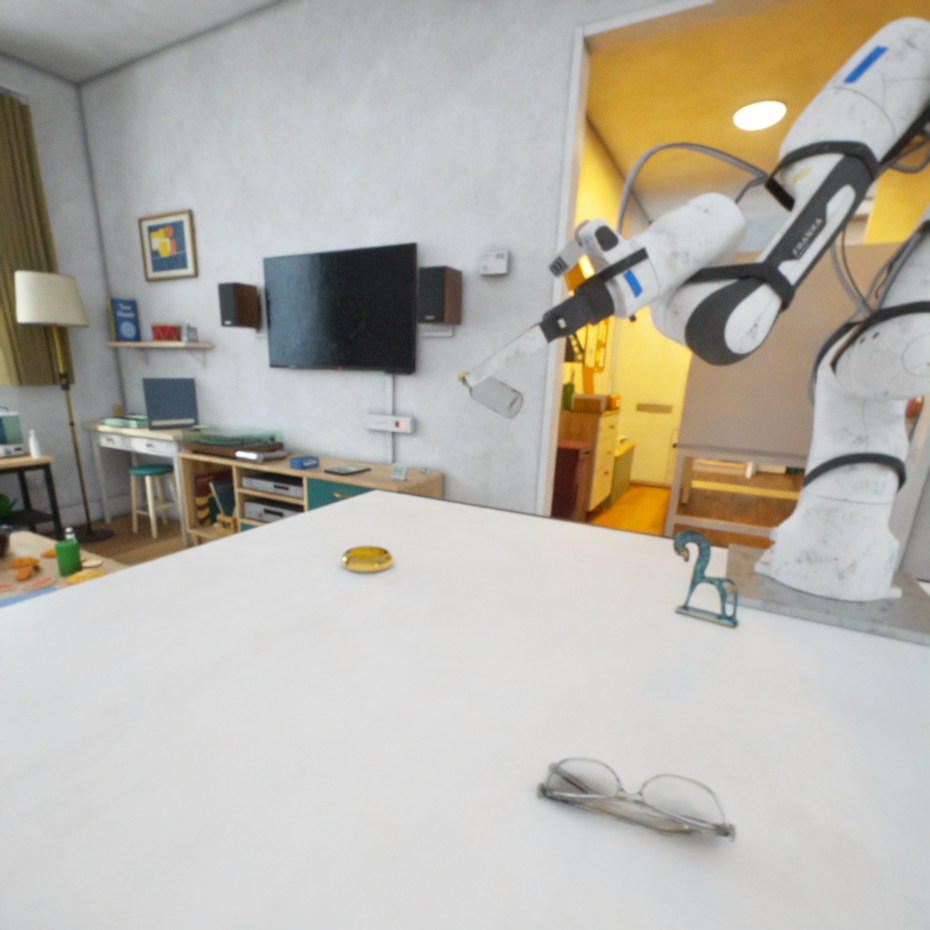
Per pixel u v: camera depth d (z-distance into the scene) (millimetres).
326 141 2500
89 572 1688
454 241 2310
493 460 2472
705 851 367
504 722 496
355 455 2869
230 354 3156
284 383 2998
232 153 2791
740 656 624
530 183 2098
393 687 546
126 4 2489
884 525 738
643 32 1851
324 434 2942
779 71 2890
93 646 605
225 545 948
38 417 3351
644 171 4372
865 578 746
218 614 691
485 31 2046
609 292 681
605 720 503
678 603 763
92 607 699
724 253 675
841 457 722
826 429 754
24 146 2969
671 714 514
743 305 622
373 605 730
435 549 959
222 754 445
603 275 673
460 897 331
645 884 342
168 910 318
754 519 4286
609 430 3892
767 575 833
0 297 2996
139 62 2958
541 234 2125
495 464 2472
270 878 339
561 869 351
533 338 683
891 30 587
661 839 376
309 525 1078
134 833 369
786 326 2913
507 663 596
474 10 2048
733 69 2884
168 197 3099
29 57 2950
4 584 1634
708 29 2555
